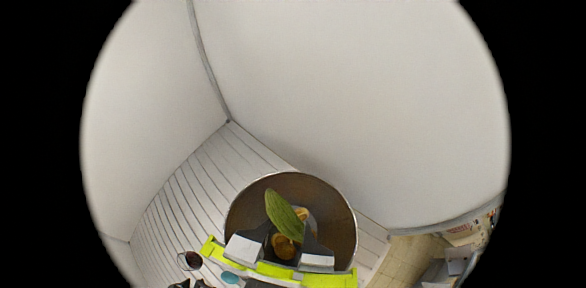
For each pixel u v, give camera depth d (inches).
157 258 9.26
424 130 5.02
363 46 4.71
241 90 16.03
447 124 3.65
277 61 8.91
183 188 19.42
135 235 9.53
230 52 11.45
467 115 2.33
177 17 7.27
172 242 12.91
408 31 2.69
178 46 10.92
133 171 11.33
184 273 9.86
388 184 9.85
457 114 2.89
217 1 6.20
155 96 11.96
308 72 8.04
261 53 9.19
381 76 5.19
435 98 3.62
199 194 19.18
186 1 6.14
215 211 17.85
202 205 18.16
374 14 3.14
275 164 22.96
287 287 2.97
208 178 21.03
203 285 2.35
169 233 13.77
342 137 10.26
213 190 19.86
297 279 3.41
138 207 12.63
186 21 9.03
